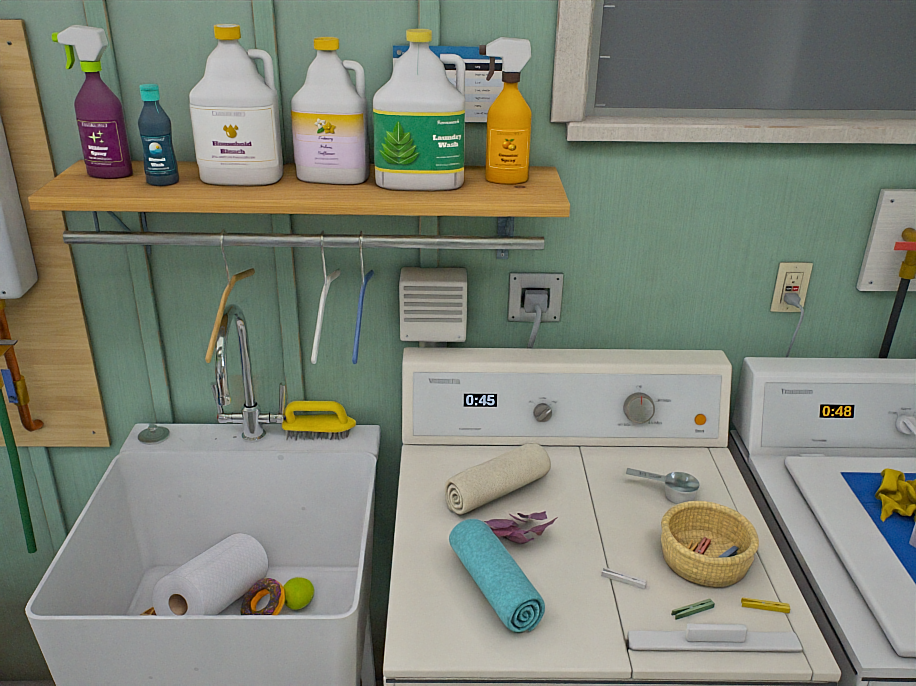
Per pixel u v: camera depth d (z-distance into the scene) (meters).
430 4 1.601
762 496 1.727
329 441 1.933
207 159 1.580
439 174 1.580
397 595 1.433
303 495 1.937
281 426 1.983
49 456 2.066
